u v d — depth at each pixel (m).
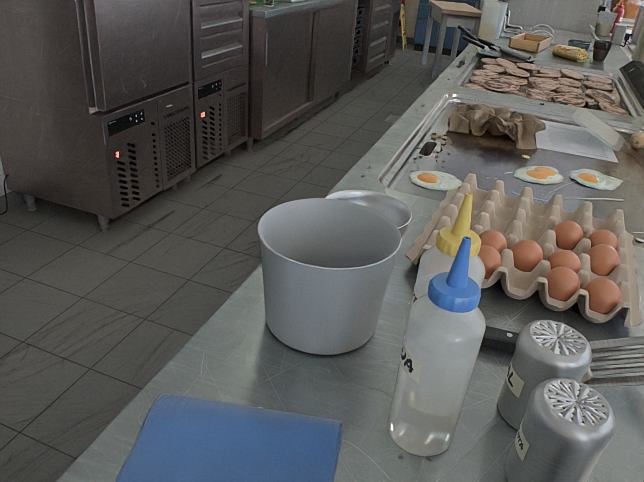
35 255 2.356
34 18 2.113
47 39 2.136
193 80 2.789
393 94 5.290
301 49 3.834
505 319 0.717
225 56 3.023
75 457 1.495
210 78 2.919
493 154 1.362
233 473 0.476
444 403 0.476
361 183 1.072
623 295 0.719
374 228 0.675
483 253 0.745
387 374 0.609
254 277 0.756
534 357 0.508
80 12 2.046
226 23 2.934
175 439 0.497
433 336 0.444
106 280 2.239
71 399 1.674
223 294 2.221
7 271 2.235
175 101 2.670
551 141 1.497
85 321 2.003
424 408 0.481
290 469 0.482
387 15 5.693
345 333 0.611
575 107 1.765
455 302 0.434
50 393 1.687
